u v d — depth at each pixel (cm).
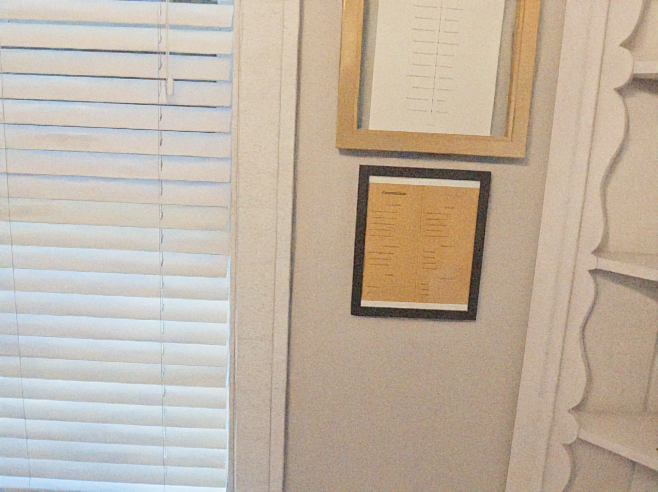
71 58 99.5
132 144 101.9
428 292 103.6
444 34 95.0
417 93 96.7
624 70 90.4
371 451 112.4
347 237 103.4
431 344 107.9
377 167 98.1
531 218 103.1
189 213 105.4
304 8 95.3
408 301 103.9
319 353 108.0
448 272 102.9
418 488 114.2
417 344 107.8
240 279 103.1
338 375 109.0
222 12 98.2
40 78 100.7
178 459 114.7
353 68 93.6
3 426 113.4
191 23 97.1
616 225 101.9
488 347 108.1
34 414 112.2
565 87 95.6
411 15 94.3
